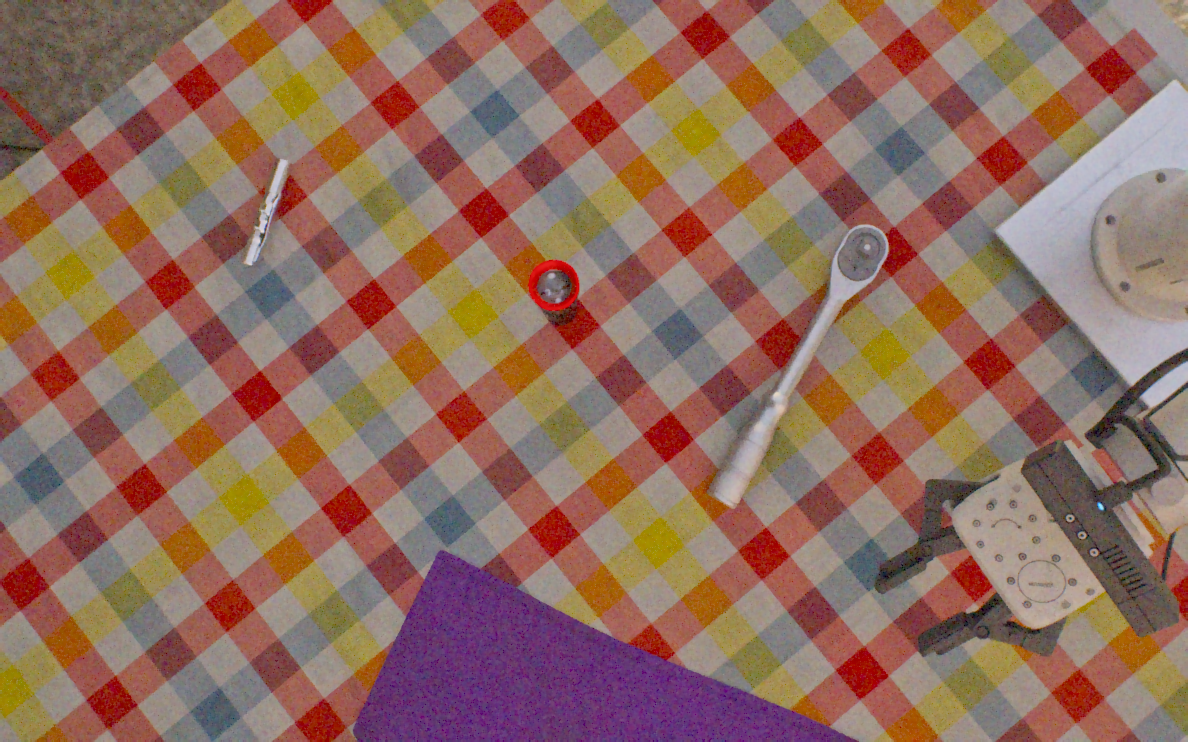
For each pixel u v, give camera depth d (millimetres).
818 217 877
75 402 874
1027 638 730
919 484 854
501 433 864
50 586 859
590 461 861
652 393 865
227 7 905
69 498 866
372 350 873
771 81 889
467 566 853
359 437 866
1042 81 884
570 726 839
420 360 872
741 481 831
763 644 843
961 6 892
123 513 864
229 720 846
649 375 867
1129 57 885
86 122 897
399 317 875
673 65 892
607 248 878
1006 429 857
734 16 895
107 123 897
